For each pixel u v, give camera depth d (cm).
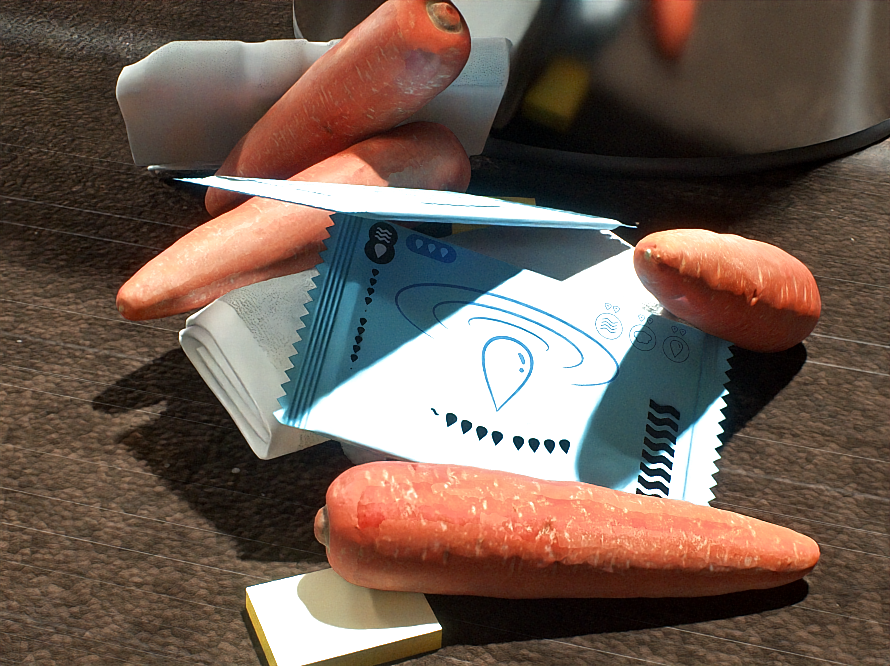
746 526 49.1
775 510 53.6
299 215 57.9
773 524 49.8
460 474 47.8
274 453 50.3
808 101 72.0
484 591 47.8
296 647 46.5
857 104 73.8
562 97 70.8
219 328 54.0
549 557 47.3
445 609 49.2
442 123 68.2
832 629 49.0
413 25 57.7
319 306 51.1
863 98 73.8
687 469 52.7
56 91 78.2
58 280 64.0
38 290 63.4
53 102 77.2
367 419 49.7
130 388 58.2
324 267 51.8
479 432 50.7
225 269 56.5
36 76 79.6
